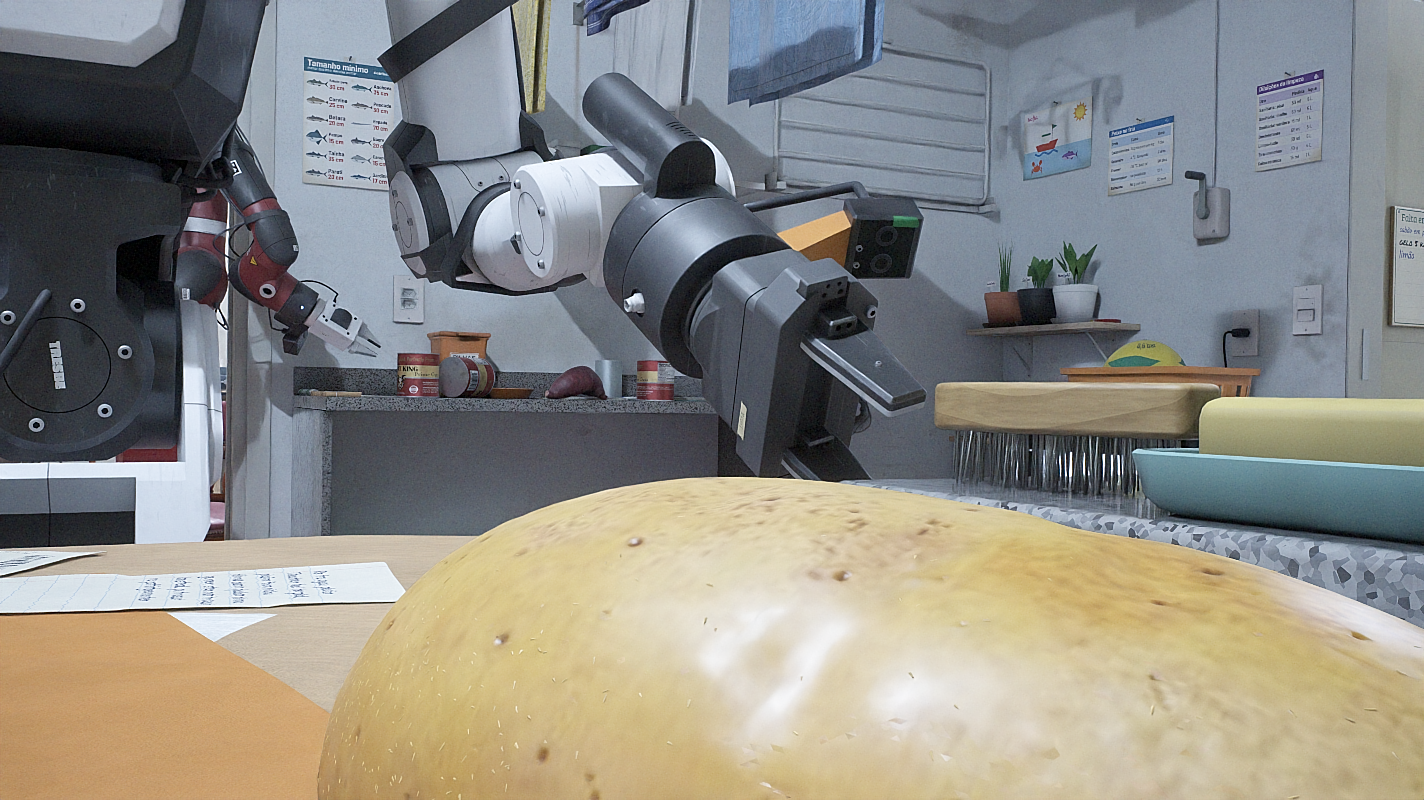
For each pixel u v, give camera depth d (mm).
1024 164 3903
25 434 699
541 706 83
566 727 81
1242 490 346
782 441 590
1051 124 3796
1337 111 2925
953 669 73
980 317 3951
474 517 3204
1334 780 63
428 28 865
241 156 2481
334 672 256
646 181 646
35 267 697
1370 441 328
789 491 100
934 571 83
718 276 588
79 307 705
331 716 106
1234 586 79
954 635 75
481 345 3040
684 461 3478
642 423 3418
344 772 97
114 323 717
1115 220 3560
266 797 179
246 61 754
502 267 847
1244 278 3157
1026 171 3894
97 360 714
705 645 81
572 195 665
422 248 887
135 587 363
